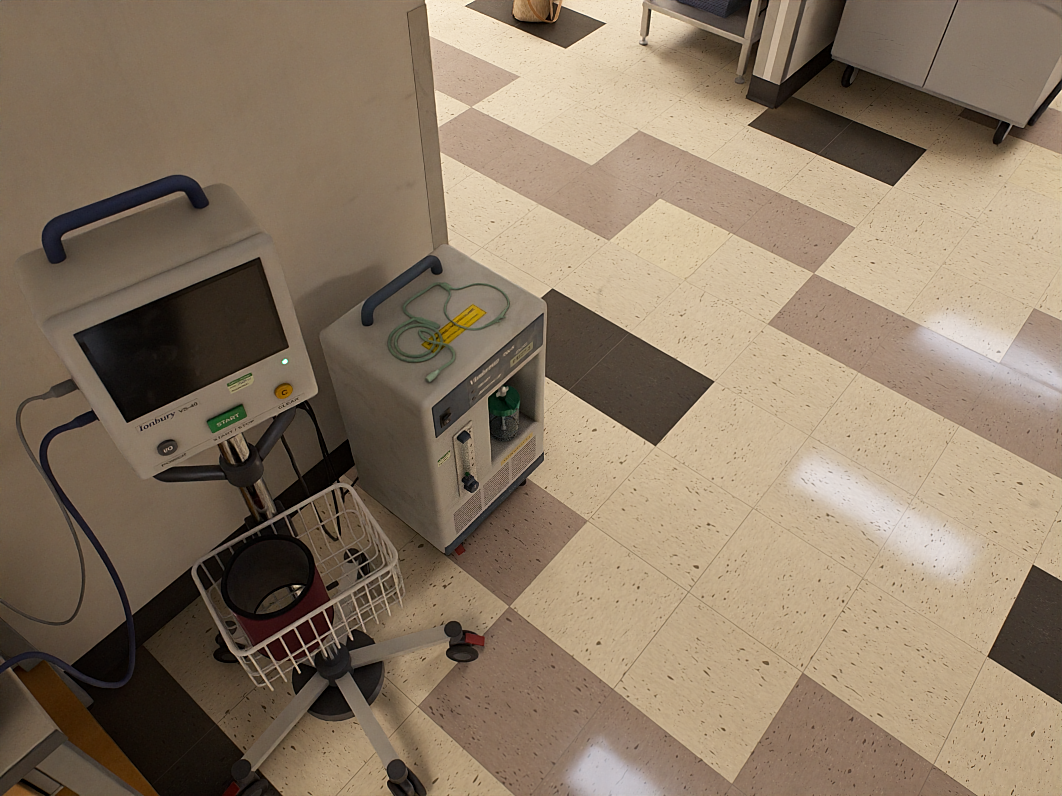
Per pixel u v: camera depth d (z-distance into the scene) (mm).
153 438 925
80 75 1154
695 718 1789
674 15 3452
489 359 1618
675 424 2301
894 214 2902
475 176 3025
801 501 2143
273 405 1007
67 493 1511
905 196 2968
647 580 1997
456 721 1781
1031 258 2758
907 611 1951
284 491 2033
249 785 1630
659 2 3500
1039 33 2785
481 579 1995
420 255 1983
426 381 1556
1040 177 3047
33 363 1323
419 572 2006
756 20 3253
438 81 3441
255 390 973
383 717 1785
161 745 1745
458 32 3707
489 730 1769
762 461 2223
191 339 868
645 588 1983
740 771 1720
